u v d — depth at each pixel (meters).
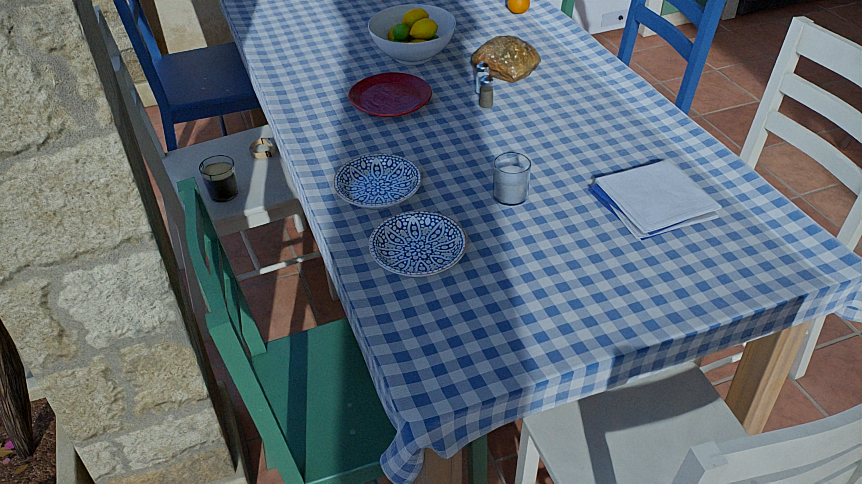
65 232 1.321
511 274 1.517
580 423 1.599
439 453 1.289
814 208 2.825
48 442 1.827
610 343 1.370
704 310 1.426
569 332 1.397
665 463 1.522
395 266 1.532
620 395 1.650
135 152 1.458
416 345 1.383
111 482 1.758
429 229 1.616
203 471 1.853
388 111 1.967
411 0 2.505
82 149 1.239
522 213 1.660
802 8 4.091
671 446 1.551
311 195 1.715
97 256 1.373
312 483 1.512
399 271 1.487
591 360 1.335
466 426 1.310
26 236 1.299
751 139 2.102
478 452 1.651
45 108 1.177
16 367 1.656
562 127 1.912
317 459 1.550
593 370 1.336
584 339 1.383
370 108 1.981
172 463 1.794
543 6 2.433
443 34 2.218
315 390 1.681
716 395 1.644
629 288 1.479
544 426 1.595
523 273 1.518
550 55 2.197
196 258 1.281
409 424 1.252
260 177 2.286
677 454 1.537
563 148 1.842
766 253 1.544
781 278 1.487
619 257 1.546
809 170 3.000
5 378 1.590
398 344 1.384
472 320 1.426
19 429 1.702
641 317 1.420
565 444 1.561
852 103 3.363
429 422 1.254
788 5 4.123
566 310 1.439
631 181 1.701
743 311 1.414
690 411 1.614
